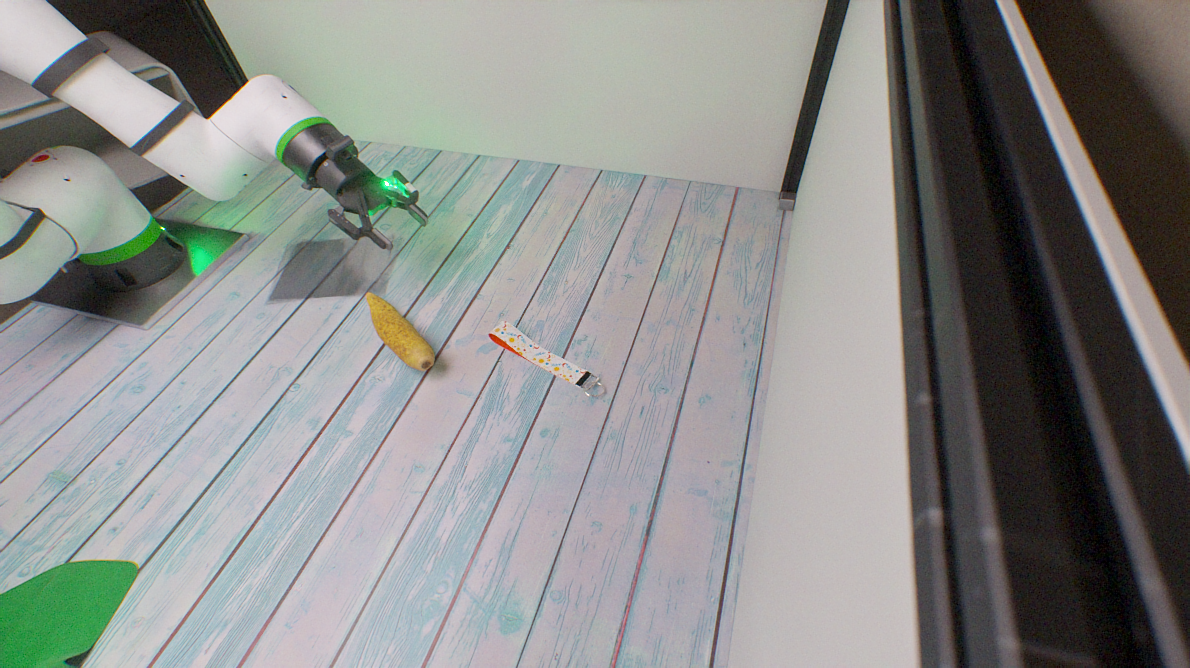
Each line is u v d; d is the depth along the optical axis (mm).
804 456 418
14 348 980
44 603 676
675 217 1132
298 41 1230
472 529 721
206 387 899
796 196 1116
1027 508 83
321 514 744
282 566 700
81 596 688
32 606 671
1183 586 76
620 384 863
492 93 1189
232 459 807
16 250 802
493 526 722
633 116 1135
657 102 1097
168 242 1088
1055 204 131
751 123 1073
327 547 714
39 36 729
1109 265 117
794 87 998
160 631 657
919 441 114
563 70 1102
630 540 701
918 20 206
